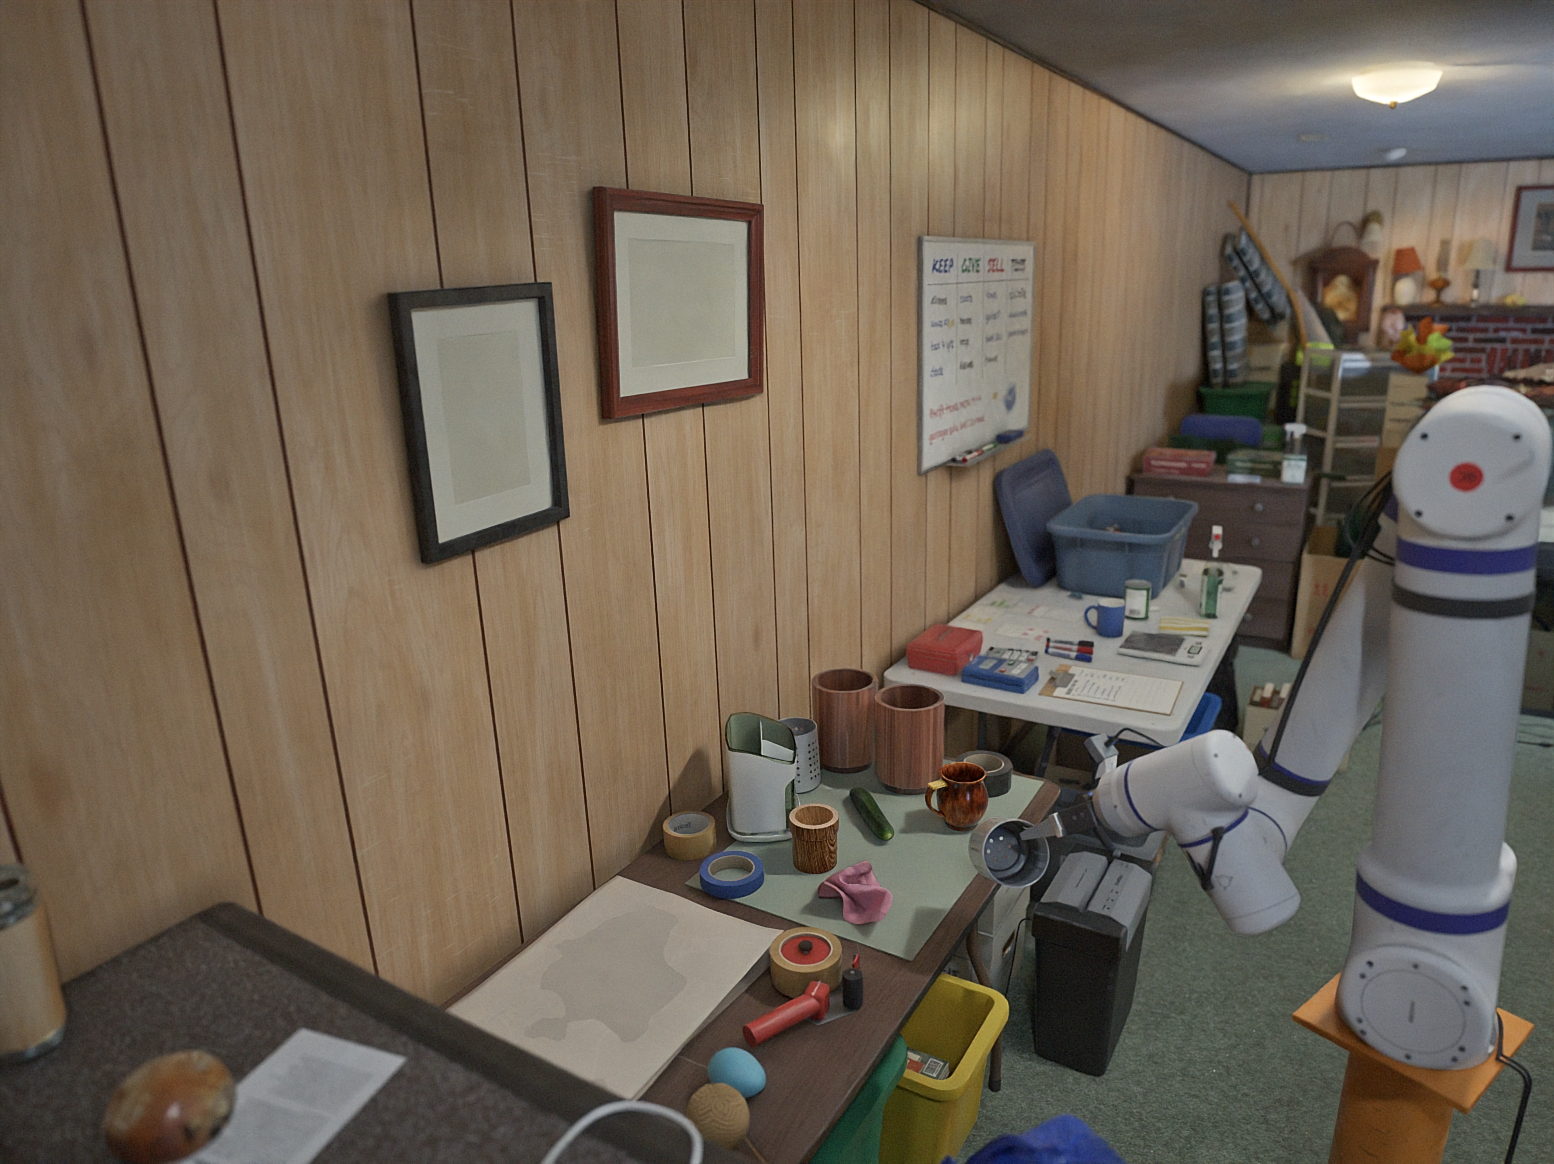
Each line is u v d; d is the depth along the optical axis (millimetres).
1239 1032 2390
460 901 1530
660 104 1691
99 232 992
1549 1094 2154
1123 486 4914
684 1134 833
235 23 1078
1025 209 3265
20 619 976
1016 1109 2195
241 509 1160
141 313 1038
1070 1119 1034
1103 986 2189
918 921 1650
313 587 1253
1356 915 1193
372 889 1386
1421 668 1062
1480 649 1023
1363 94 3444
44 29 925
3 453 946
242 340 1135
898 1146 2013
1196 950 2691
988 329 3084
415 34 1273
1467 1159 2006
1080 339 3978
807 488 2278
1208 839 1266
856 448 2457
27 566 976
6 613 965
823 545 2376
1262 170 7009
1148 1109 2179
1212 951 2684
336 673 1296
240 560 1166
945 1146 1974
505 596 1534
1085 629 2977
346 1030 971
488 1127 854
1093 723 2398
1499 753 1053
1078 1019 2250
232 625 1168
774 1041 1401
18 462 958
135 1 989
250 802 1214
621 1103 860
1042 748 3879
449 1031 957
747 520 2083
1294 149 5773
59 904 1037
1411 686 1076
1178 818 1284
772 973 1504
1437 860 1093
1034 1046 2376
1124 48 3062
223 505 1141
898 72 2403
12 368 943
